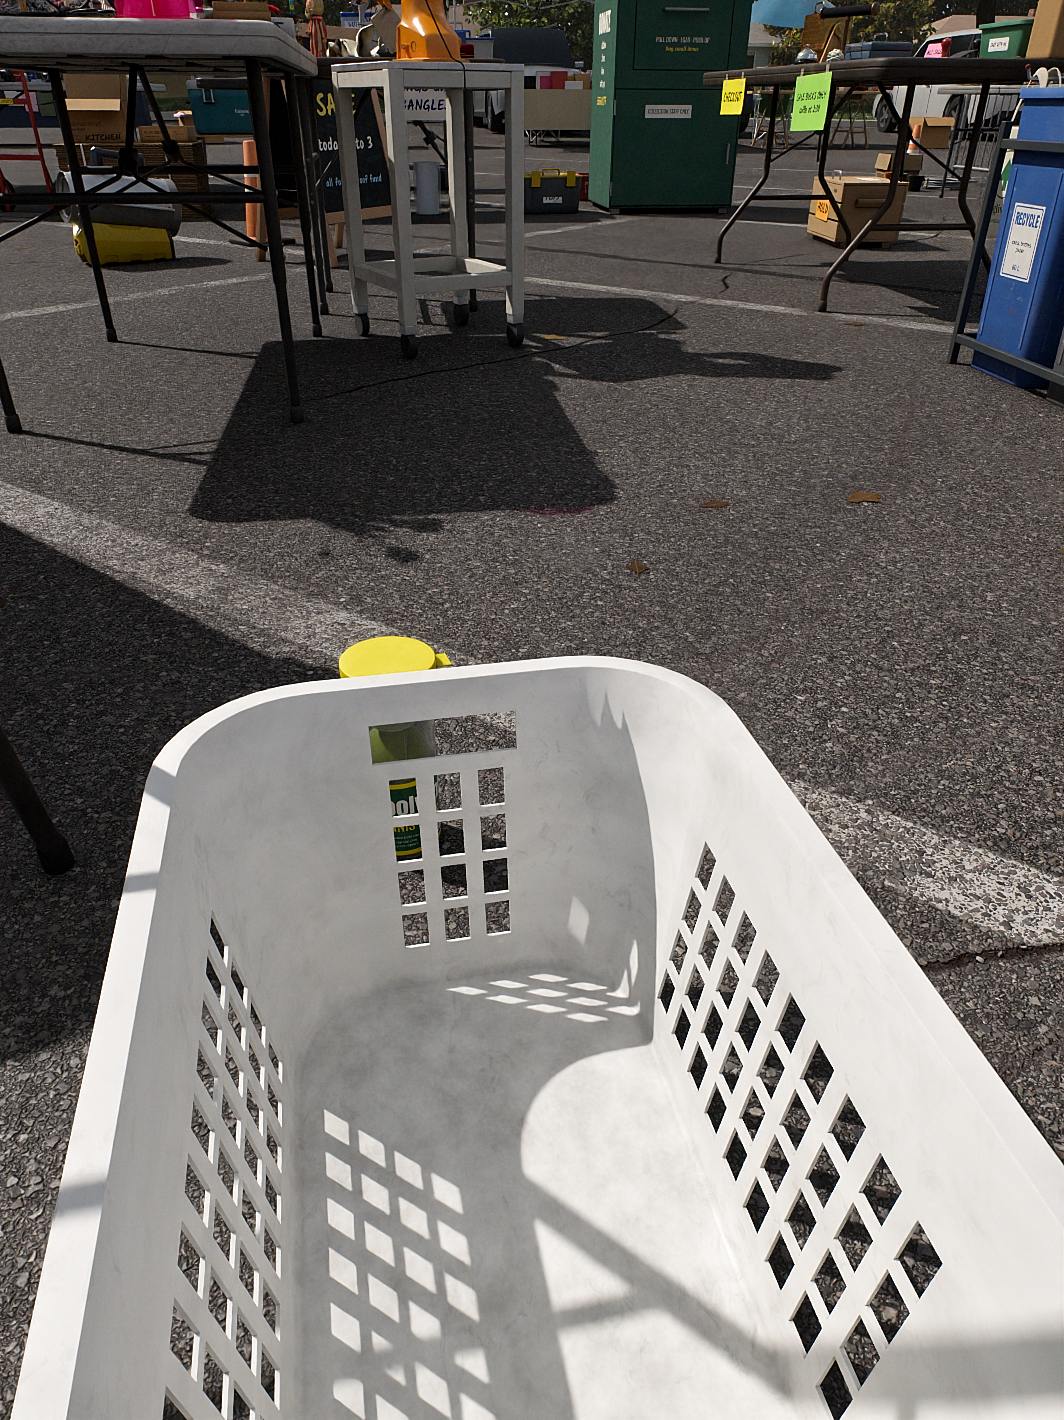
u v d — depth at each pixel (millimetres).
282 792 695
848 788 1034
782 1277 603
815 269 4271
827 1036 512
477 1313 581
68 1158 380
